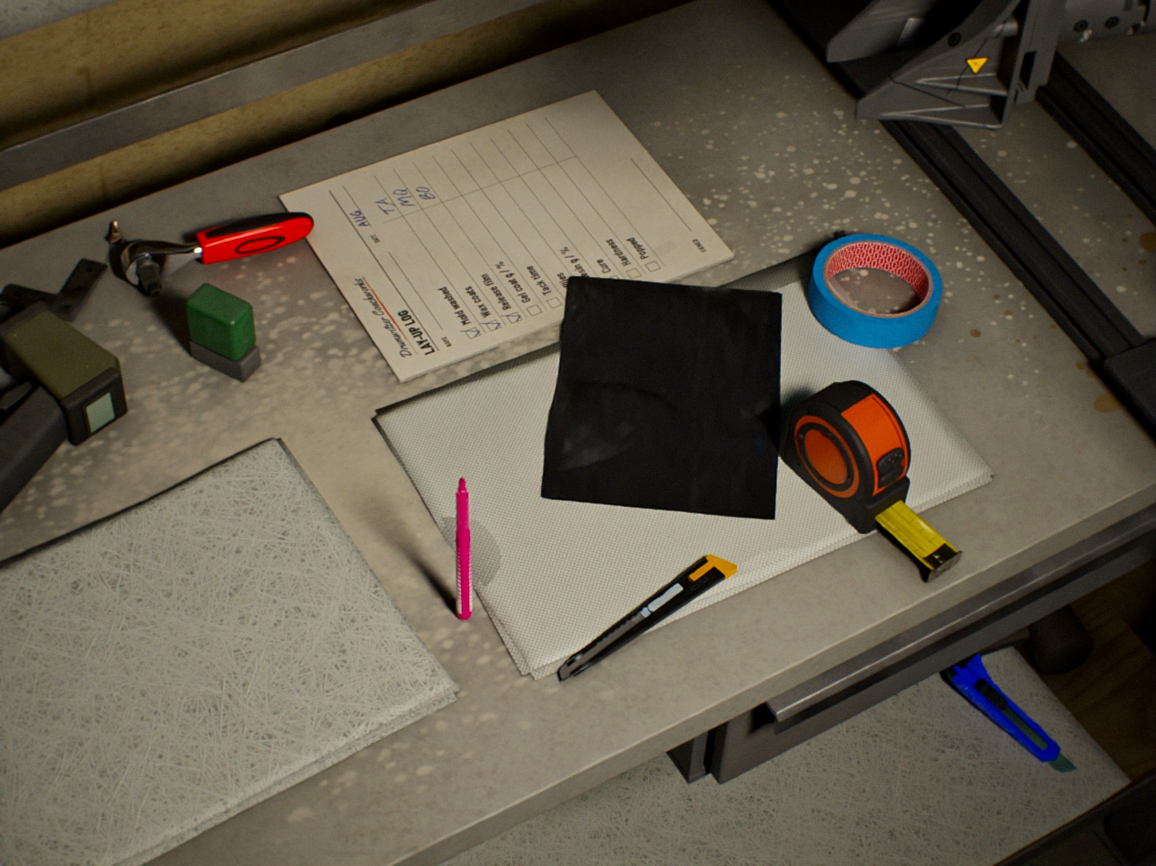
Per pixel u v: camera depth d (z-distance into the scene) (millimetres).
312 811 1266
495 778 1286
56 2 1398
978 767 2050
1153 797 2161
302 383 1490
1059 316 1548
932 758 2056
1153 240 1618
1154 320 1562
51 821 1245
